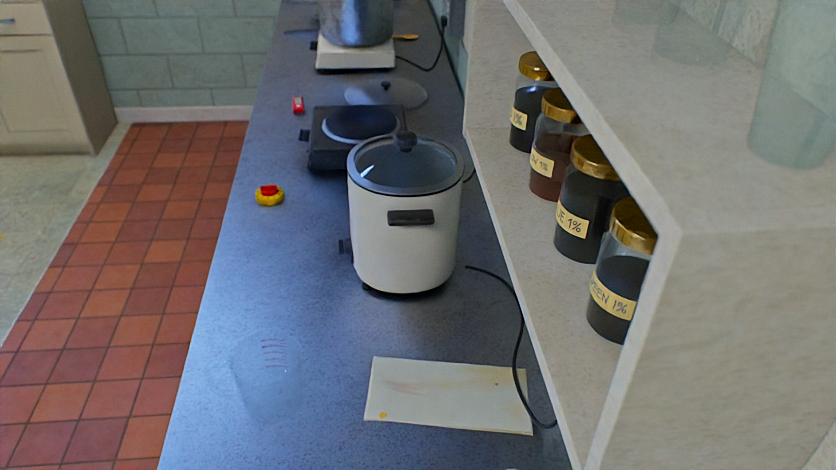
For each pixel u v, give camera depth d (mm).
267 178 1513
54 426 1978
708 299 360
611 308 586
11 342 2256
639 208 570
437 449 923
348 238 1219
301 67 2070
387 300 1178
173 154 3358
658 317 365
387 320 1135
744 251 339
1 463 1870
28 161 3264
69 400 2059
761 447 462
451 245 1154
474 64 915
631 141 406
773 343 390
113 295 2466
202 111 3635
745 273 350
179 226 2841
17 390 2087
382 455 913
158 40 3380
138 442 1939
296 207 1417
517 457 915
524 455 918
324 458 906
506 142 940
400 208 1052
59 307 2405
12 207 2929
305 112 1804
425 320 1137
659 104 452
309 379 1022
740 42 548
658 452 453
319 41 2079
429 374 1033
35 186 3077
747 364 400
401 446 925
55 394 2077
